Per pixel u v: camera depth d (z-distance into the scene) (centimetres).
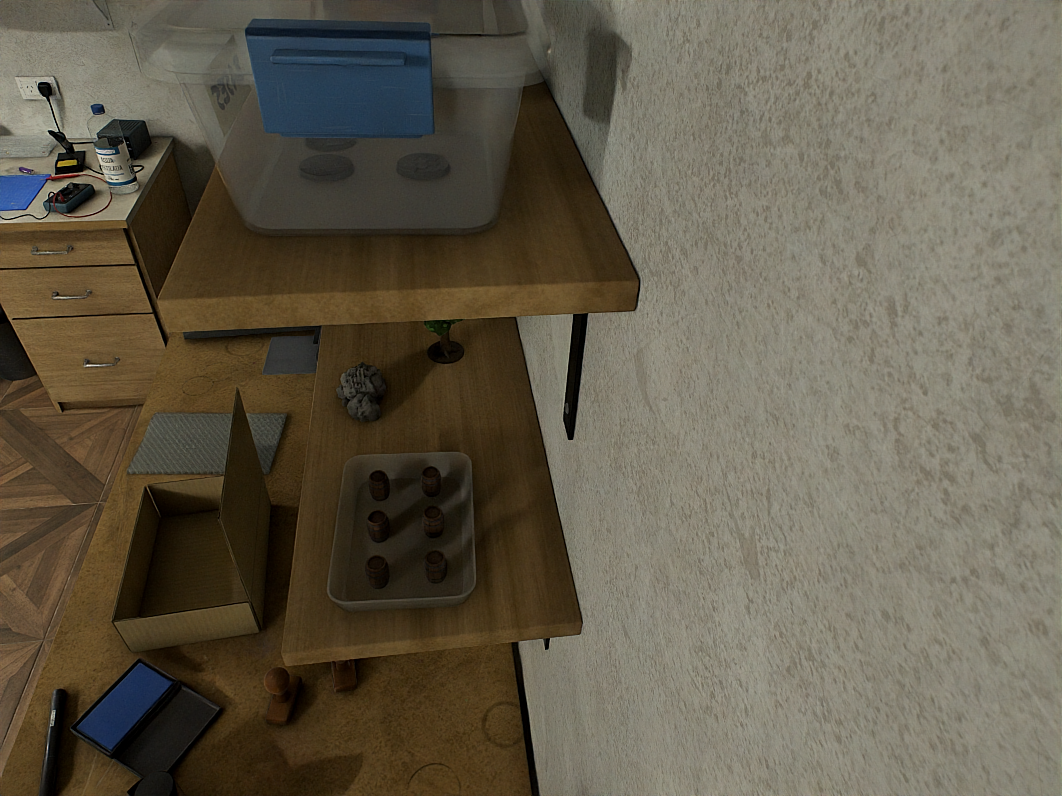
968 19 13.4
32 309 226.5
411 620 53.8
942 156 14.3
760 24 21.4
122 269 221.9
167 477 124.7
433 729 94.3
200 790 87.5
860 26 16.7
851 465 18.1
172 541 114.3
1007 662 13.4
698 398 28.2
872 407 17.1
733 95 23.5
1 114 243.1
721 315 25.5
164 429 133.4
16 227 206.4
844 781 19.3
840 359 18.3
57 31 229.6
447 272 34.4
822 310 19.0
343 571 56.7
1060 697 12.3
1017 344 12.8
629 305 35.4
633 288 34.7
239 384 143.8
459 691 98.3
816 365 19.4
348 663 98.1
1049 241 12.0
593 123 42.1
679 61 28.0
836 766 19.7
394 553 58.2
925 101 14.7
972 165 13.6
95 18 228.7
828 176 18.3
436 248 36.0
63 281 221.8
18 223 205.7
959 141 13.8
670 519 32.5
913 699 16.2
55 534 217.1
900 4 15.3
